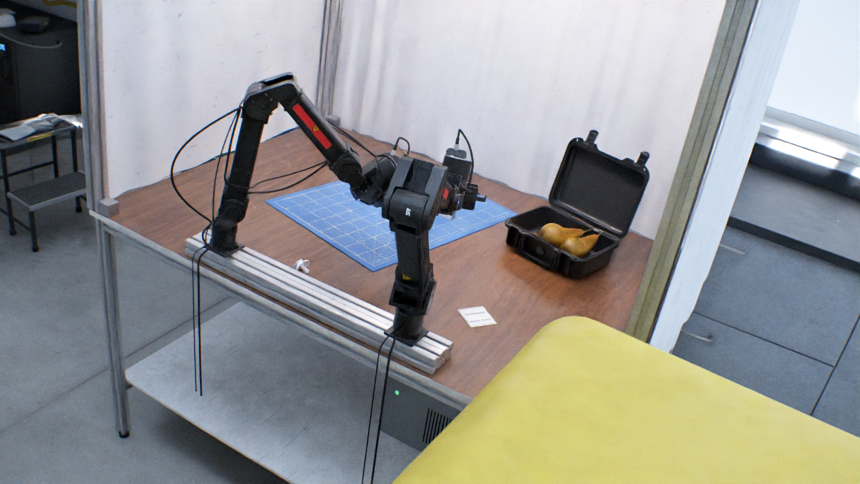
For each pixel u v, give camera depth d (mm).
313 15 2466
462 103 2440
